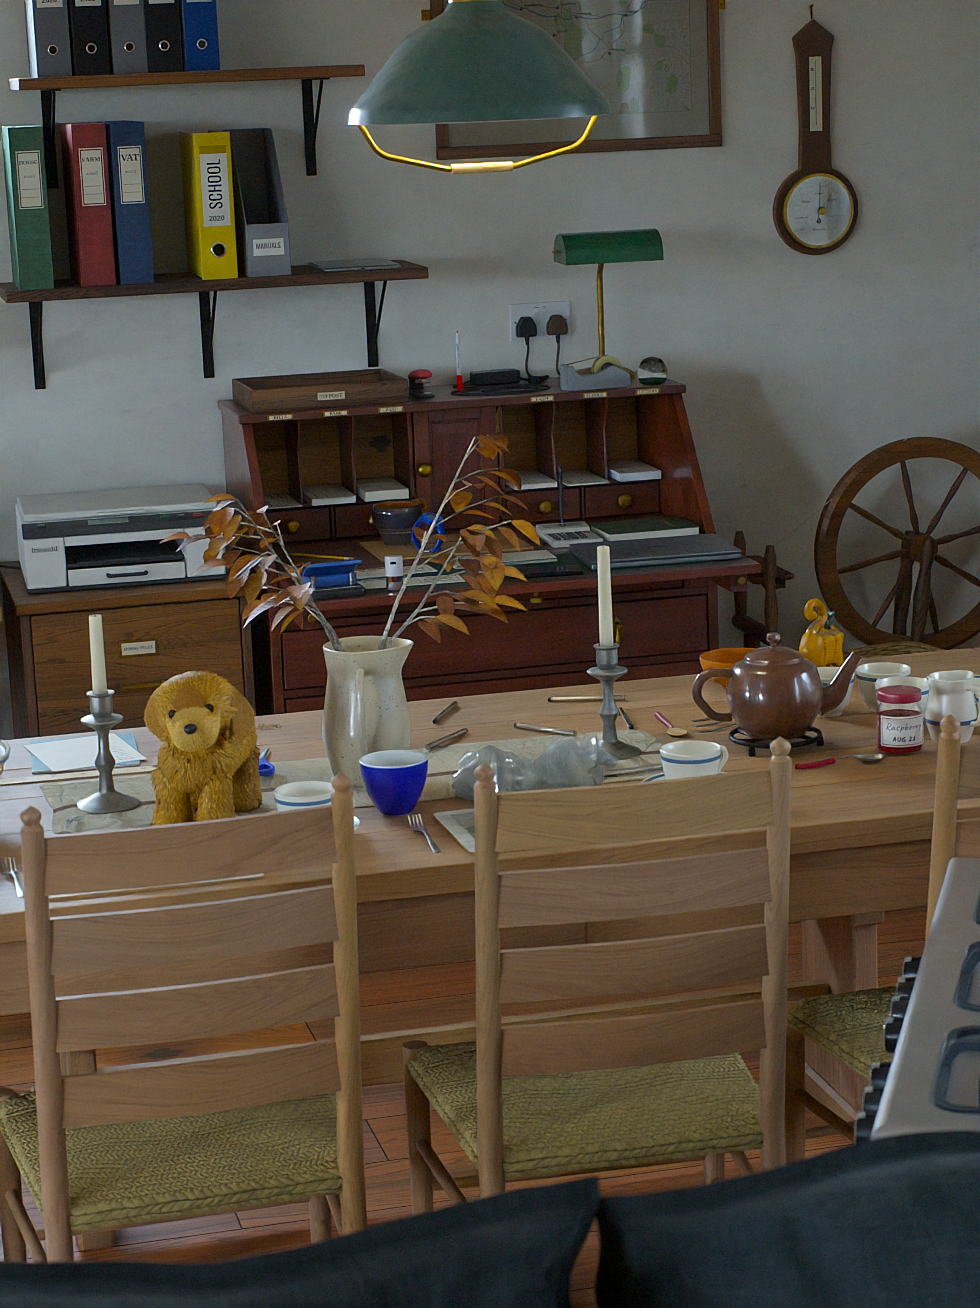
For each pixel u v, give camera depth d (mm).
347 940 3349
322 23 6145
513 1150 3495
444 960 3737
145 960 3273
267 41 6123
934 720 4169
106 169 5837
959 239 6615
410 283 6310
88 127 5811
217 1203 3422
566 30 6273
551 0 6251
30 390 6148
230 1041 5221
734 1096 3639
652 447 6367
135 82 5807
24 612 5683
